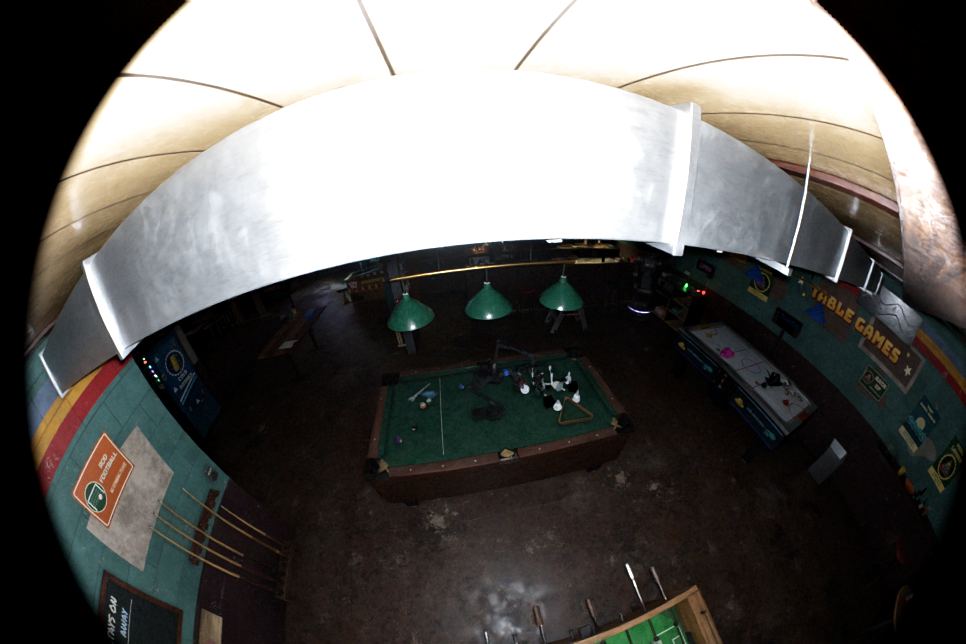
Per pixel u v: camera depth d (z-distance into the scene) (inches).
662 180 12.05
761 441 85.18
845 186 6.95
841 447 63.61
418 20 4.61
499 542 82.32
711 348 118.74
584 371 106.44
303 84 6.81
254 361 173.21
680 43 4.40
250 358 168.05
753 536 65.94
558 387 98.08
